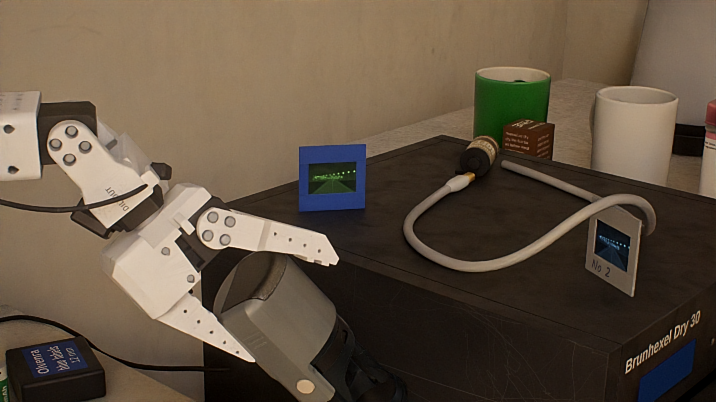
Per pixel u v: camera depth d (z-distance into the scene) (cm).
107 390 84.7
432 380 70.3
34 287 101.8
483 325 66.5
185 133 111.5
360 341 73.9
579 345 62.2
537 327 64.0
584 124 135.3
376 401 74.2
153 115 107.9
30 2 94.8
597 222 70.9
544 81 114.3
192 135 112.3
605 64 160.5
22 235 99.5
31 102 55.0
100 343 109.3
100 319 108.6
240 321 59.3
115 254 57.1
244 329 59.6
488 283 70.0
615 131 106.8
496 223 80.6
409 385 71.8
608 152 107.9
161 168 55.9
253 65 116.6
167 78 108.1
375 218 81.1
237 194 119.1
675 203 85.6
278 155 122.6
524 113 114.3
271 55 118.3
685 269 72.8
